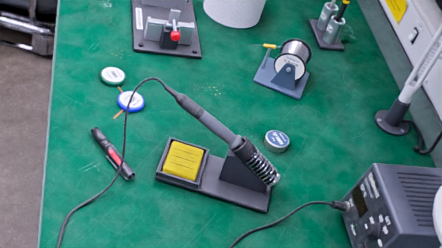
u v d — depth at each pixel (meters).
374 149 1.242
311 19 1.508
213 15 1.426
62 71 1.198
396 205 0.983
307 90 1.326
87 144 1.084
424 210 0.988
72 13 1.330
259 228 1.035
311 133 1.234
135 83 1.220
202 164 1.082
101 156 1.072
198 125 1.178
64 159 1.049
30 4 2.266
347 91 1.355
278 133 1.190
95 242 0.951
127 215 0.999
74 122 1.113
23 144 2.080
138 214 1.005
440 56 1.278
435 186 1.033
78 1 1.364
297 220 1.070
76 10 1.340
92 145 1.085
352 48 1.475
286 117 1.250
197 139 1.152
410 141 1.285
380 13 1.621
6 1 2.315
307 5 1.564
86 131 1.104
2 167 1.996
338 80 1.375
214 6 1.414
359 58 1.453
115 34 1.313
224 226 1.027
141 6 1.389
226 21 1.418
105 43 1.285
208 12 1.435
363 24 1.561
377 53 1.484
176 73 1.269
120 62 1.254
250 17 1.420
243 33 1.419
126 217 0.996
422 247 0.974
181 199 1.046
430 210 0.991
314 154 1.194
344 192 1.142
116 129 1.124
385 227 0.976
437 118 1.363
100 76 1.201
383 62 1.463
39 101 2.233
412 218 0.971
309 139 1.220
